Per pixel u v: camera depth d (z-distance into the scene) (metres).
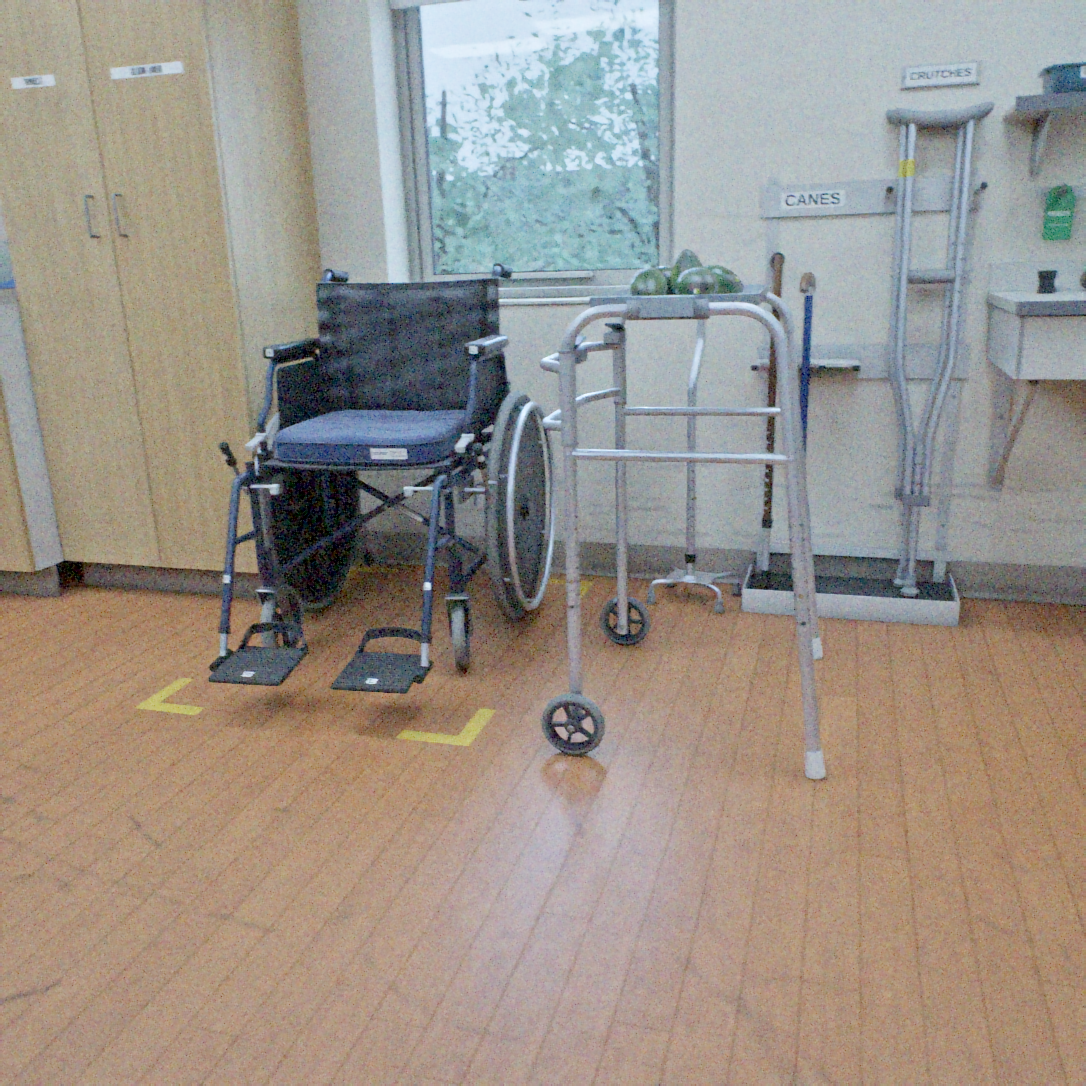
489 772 1.883
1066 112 2.285
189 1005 1.314
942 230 2.502
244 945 1.426
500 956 1.387
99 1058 1.230
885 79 2.445
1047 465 2.586
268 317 2.743
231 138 2.540
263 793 1.835
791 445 1.687
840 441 2.717
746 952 1.379
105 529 2.915
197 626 2.699
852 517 2.765
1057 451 2.570
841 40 2.449
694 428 2.613
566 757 1.930
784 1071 1.177
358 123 2.851
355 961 1.386
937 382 2.551
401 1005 1.302
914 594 2.608
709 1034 1.237
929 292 2.550
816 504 2.783
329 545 2.869
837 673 2.269
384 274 2.956
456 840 1.667
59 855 1.661
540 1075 1.183
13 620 2.793
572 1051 1.217
